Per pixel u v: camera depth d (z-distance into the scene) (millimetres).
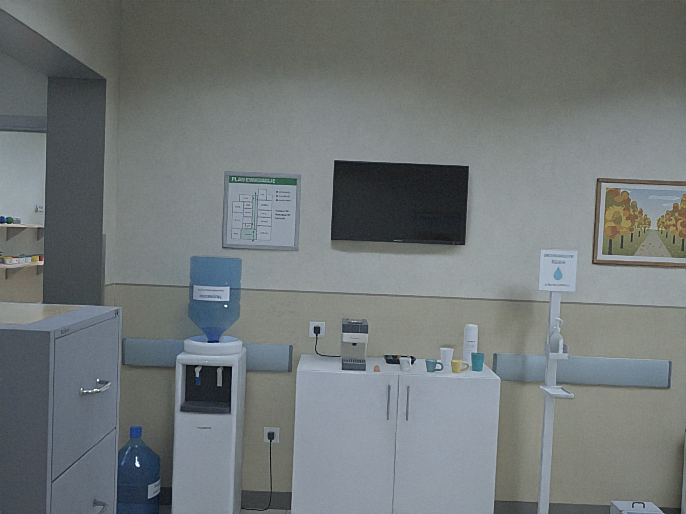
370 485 3270
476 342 3545
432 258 3664
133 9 3602
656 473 3719
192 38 3609
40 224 6513
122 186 3643
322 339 3682
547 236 3660
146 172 3640
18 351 1424
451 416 3256
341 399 3251
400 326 3680
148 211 3650
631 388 3697
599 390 3698
